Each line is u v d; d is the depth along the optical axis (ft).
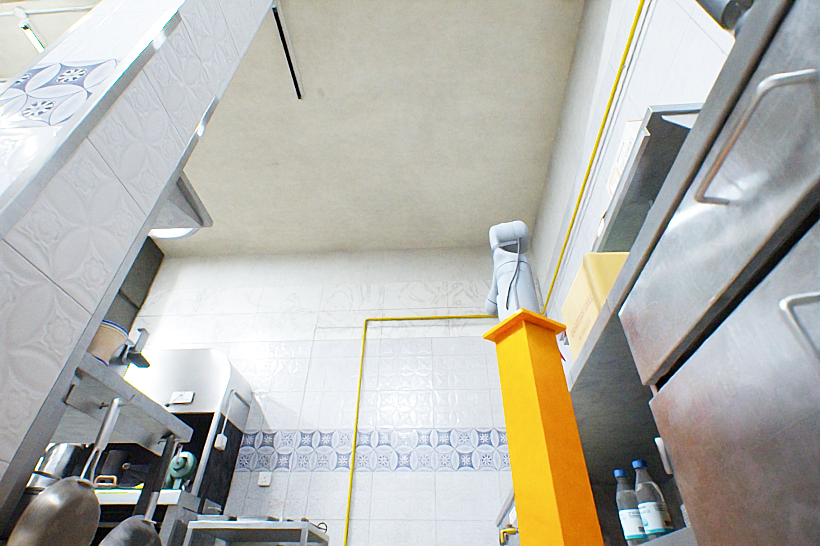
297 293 13.474
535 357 2.956
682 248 1.950
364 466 10.142
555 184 10.981
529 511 2.512
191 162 11.725
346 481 9.965
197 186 12.383
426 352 11.884
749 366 1.553
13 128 3.012
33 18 8.924
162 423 3.940
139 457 10.594
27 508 2.583
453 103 10.265
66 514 2.715
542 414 2.692
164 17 4.094
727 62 1.578
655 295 2.205
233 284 13.902
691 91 5.136
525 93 10.043
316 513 9.596
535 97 10.116
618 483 6.092
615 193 5.039
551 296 11.717
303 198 12.681
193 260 14.693
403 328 12.405
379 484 9.874
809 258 1.289
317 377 11.651
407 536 9.196
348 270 13.921
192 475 10.238
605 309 2.800
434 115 10.518
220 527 7.804
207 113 4.709
